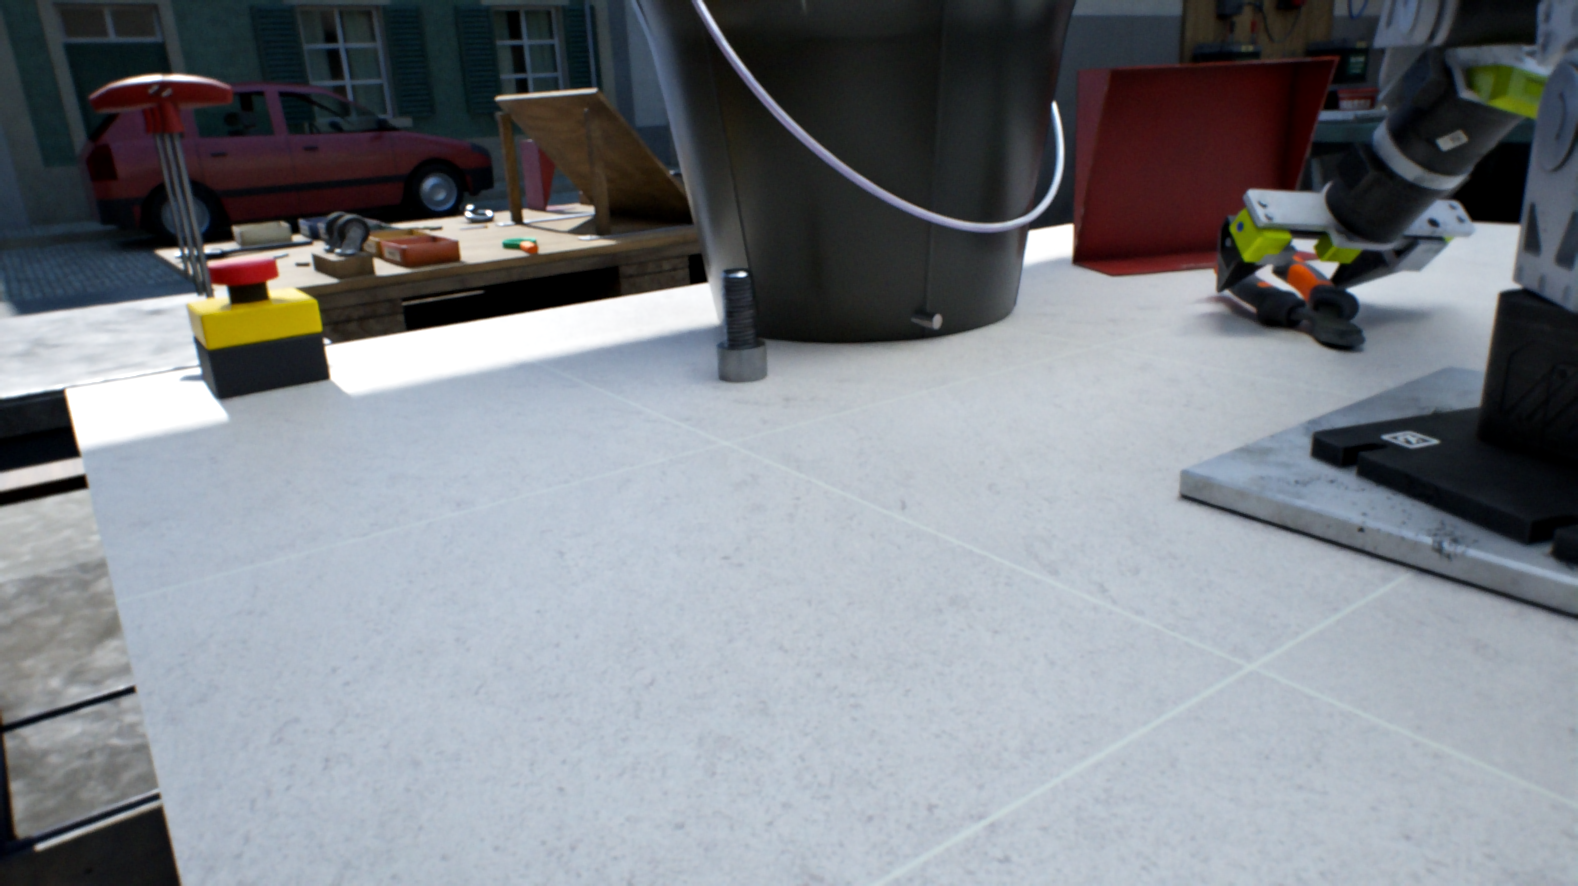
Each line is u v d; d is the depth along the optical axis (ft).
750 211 2.282
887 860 0.764
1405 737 0.870
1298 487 1.298
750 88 2.143
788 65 2.086
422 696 1.012
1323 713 0.908
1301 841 0.759
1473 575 1.107
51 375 2.614
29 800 5.269
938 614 1.118
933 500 1.427
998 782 0.843
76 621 7.169
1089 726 0.909
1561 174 1.215
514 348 2.463
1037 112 2.293
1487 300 2.428
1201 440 1.603
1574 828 0.759
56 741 5.766
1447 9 1.756
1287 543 1.239
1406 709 0.908
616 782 0.869
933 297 2.304
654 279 6.289
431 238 6.010
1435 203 2.278
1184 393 1.843
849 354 2.240
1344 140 8.283
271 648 1.119
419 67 45.385
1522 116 1.885
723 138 2.237
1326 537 1.233
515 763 0.901
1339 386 1.836
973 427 1.721
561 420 1.880
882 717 0.940
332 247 5.556
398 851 0.800
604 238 6.325
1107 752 0.873
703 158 2.323
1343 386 1.834
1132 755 0.867
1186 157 3.154
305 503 1.539
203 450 1.816
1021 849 0.767
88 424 2.016
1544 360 1.241
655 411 1.904
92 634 6.971
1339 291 2.255
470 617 1.166
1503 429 1.302
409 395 2.101
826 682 1.001
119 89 2.683
